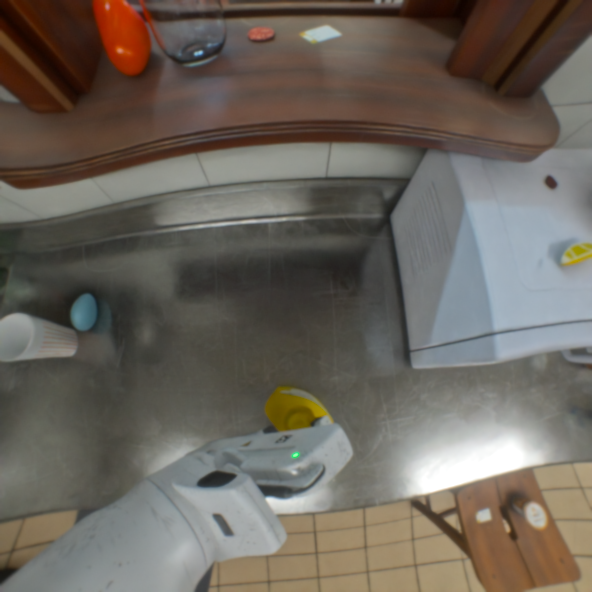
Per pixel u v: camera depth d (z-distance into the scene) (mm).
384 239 565
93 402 464
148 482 169
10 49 199
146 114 240
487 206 287
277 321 519
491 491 724
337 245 559
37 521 1069
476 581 1040
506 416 472
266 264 546
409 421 475
